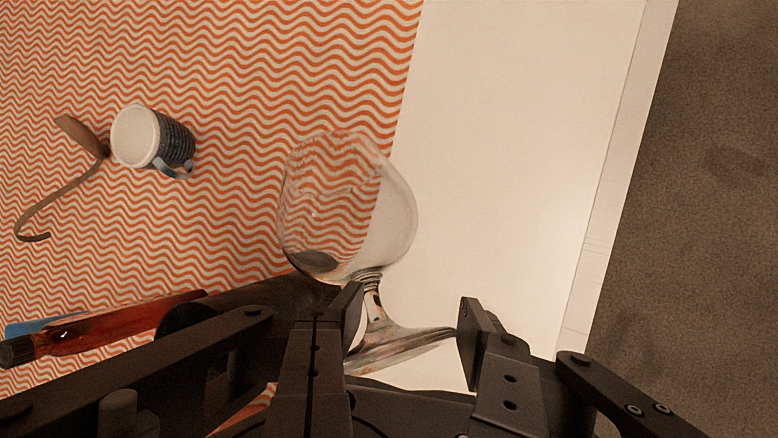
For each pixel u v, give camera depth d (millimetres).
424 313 405
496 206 379
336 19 442
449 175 396
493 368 65
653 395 989
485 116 383
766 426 908
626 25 340
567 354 87
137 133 483
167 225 536
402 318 414
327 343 68
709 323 947
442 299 398
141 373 58
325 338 70
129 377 57
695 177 958
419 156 407
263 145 478
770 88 906
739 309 927
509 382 61
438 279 400
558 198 359
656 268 987
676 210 972
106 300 581
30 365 648
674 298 973
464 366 111
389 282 419
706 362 950
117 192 572
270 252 474
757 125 915
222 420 77
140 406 57
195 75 518
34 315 644
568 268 356
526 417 51
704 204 951
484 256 383
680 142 969
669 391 977
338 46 441
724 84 937
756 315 915
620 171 344
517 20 372
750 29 919
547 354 362
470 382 100
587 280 353
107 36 580
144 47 552
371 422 54
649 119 992
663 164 982
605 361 1028
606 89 345
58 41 622
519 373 65
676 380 971
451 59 395
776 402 902
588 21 350
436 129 401
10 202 669
